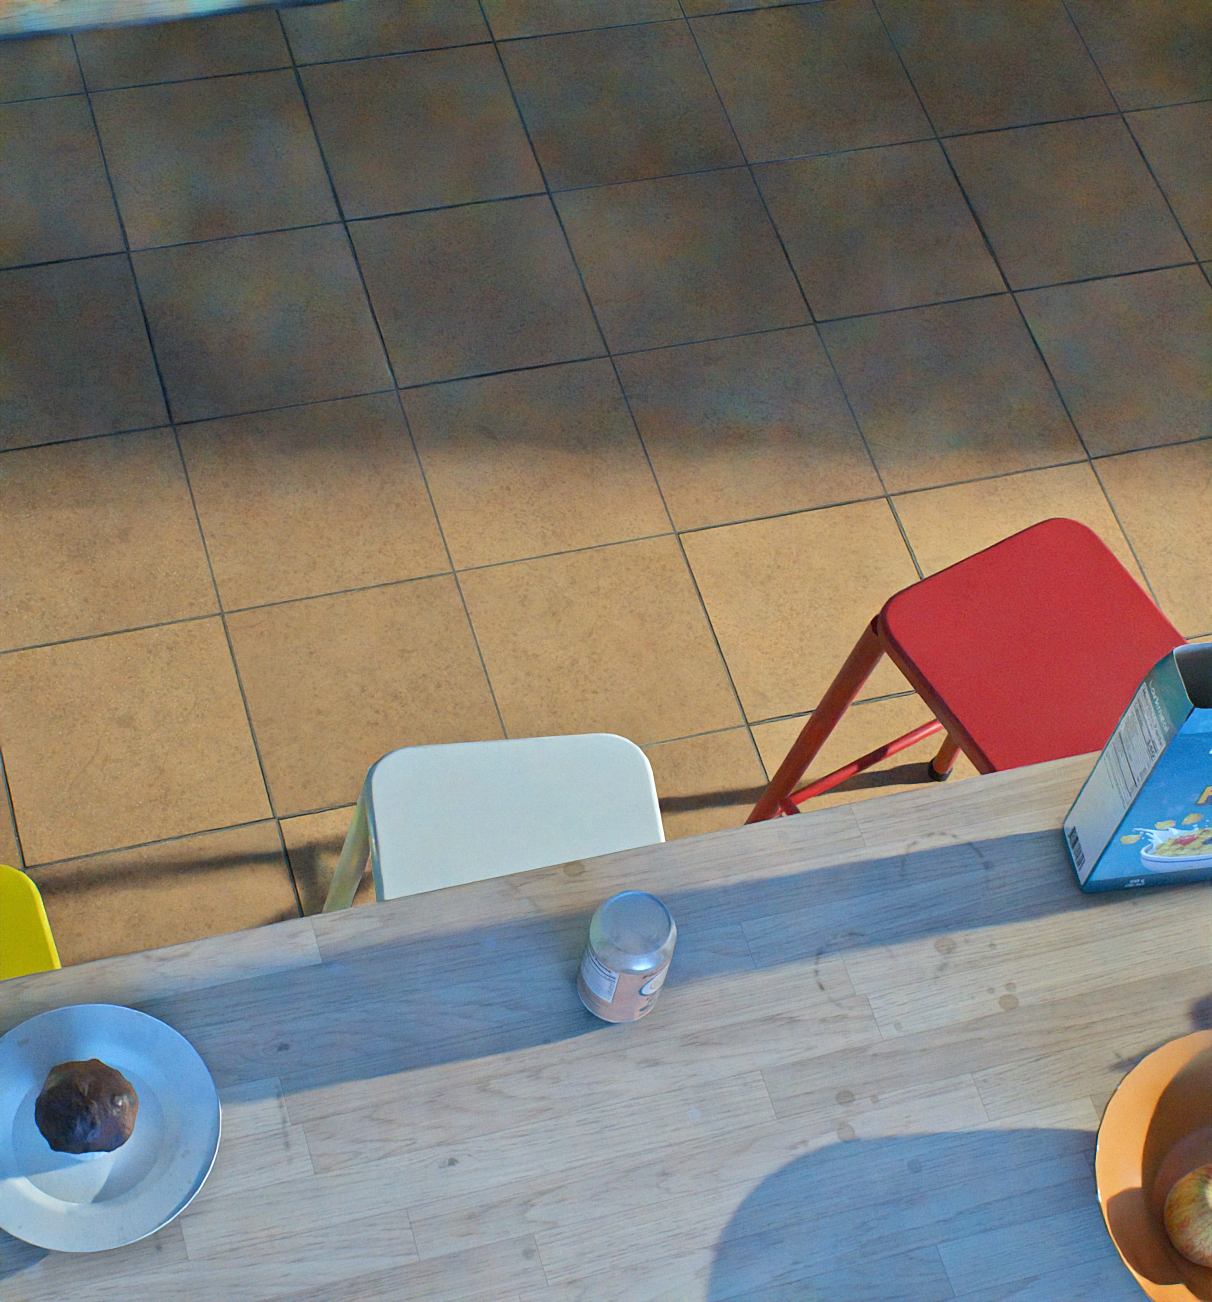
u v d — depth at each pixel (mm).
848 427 3591
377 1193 1974
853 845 2187
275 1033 2032
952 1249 2007
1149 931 2178
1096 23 4083
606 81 3884
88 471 3395
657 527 3460
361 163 3738
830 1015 2100
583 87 3872
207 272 3596
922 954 2140
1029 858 2202
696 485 3505
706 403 3582
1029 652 2633
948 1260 2002
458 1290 1941
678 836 3214
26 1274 1908
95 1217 1921
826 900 2156
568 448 3512
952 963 2139
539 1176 1997
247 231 3644
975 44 4024
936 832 2204
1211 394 3705
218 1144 1960
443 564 3386
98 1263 1918
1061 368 3696
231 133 3737
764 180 3818
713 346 3638
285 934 2078
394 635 3319
